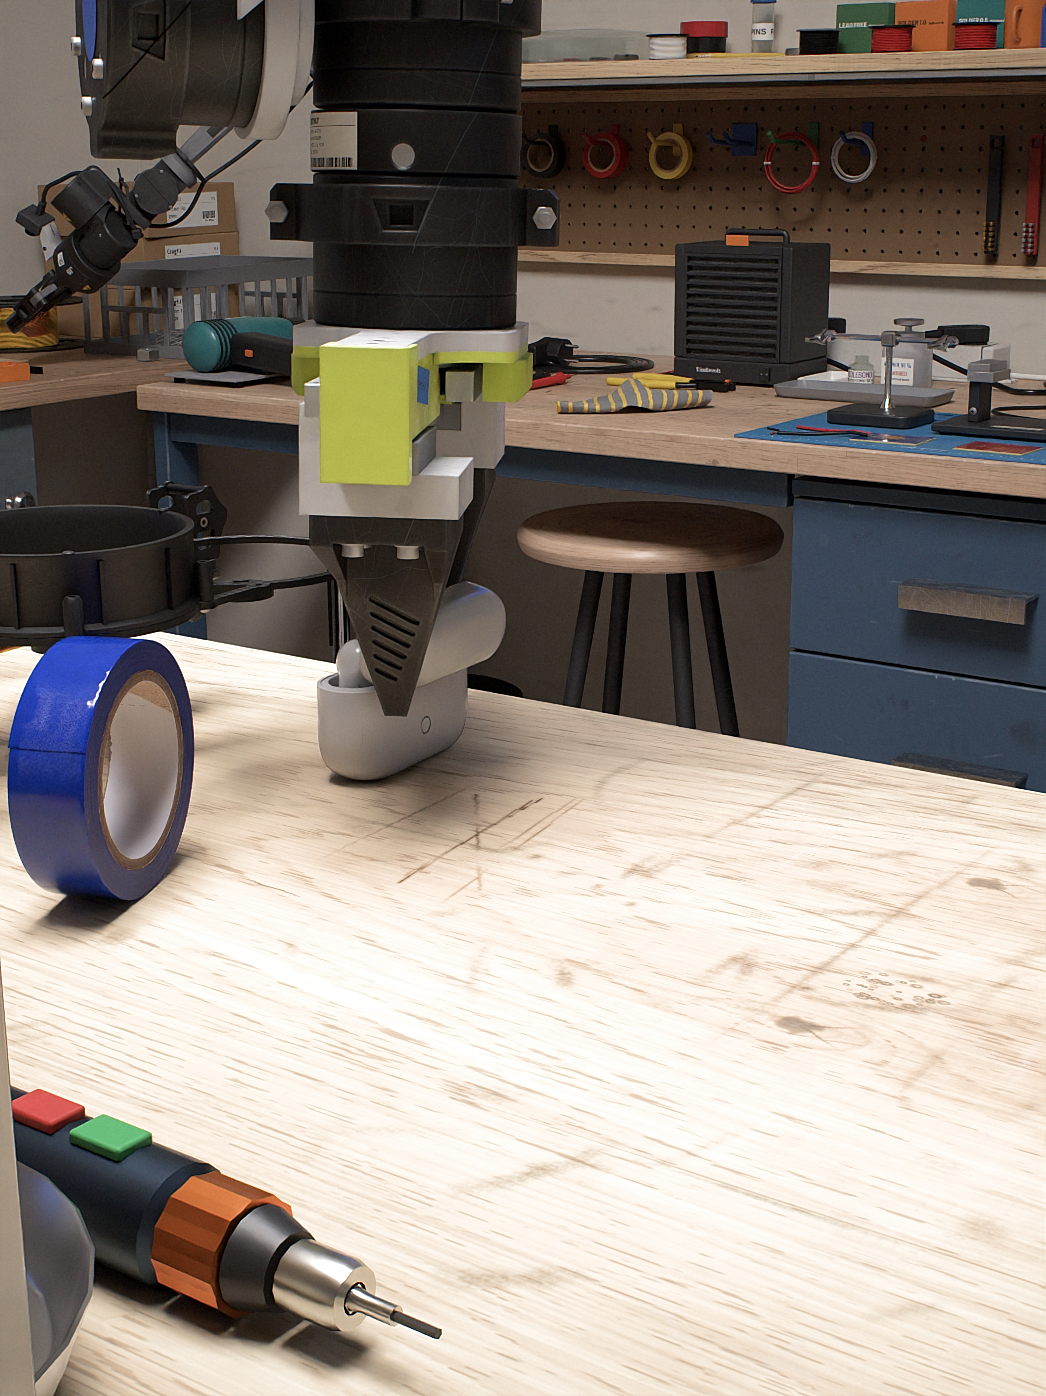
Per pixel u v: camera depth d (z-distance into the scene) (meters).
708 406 2.264
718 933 0.467
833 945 0.460
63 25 3.118
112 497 3.348
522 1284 0.326
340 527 0.506
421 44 0.518
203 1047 0.411
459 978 0.444
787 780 0.577
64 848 0.464
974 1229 0.341
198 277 2.756
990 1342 0.309
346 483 0.479
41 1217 0.309
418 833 0.535
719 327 2.447
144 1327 0.315
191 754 0.515
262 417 2.385
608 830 0.537
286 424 2.403
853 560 2.014
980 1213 0.346
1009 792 0.565
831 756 0.598
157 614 0.526
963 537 1.941
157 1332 0.314
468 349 0.534
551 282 2.884
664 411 2.227
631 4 2.712
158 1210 0.318
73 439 3.259
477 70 0.525
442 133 0.523
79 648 0.476
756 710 2.846
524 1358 0.306
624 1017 0.424
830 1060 0.403
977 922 0.473
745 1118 0.380
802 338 2.413
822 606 2.045
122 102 0.504
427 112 0.521
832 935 0.466
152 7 0.492
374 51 0.520
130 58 0.495
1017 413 2.190
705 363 2.461
